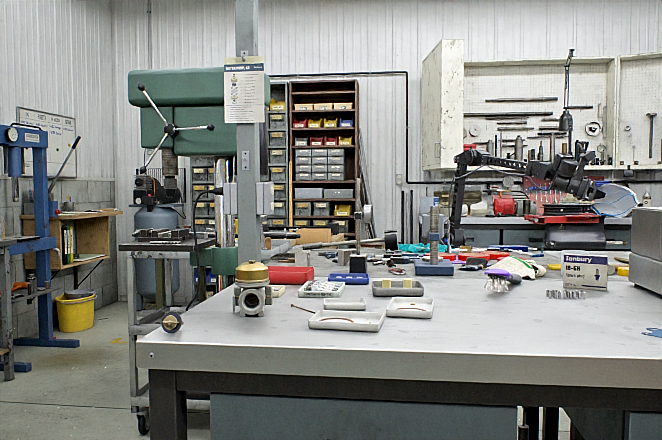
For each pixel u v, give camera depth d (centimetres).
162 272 307.2
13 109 413.4
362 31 519.9
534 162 203.2
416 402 91.4
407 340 93.7
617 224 433.6
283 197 510.6
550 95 497.5
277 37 530.9
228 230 204.8
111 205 554.4
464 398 89.5
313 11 524.7
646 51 488.3
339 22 522.4
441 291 136.8
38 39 440.6
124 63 552.5
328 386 92.3
